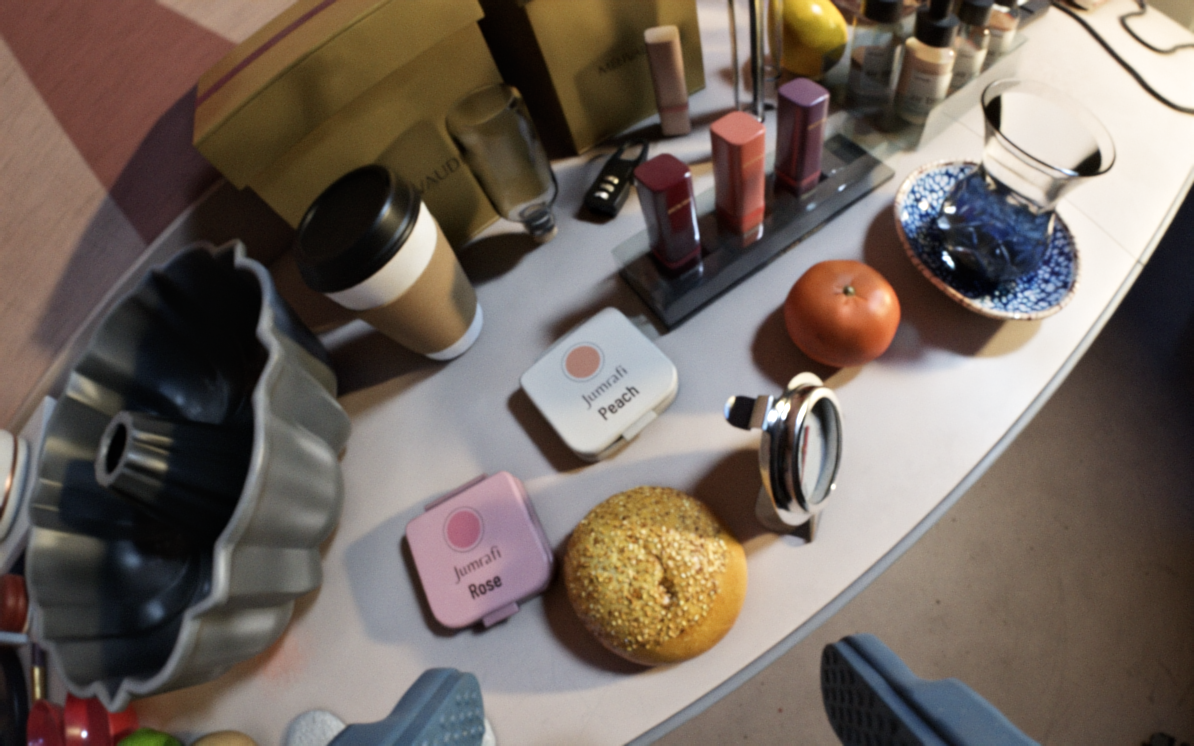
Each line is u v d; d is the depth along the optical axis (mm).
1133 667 615
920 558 852
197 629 145
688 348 248
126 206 268
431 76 219
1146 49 263
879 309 195
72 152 215
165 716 224
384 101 215
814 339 208
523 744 187
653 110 325
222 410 301
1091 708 617
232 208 314
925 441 201
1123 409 827
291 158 206
